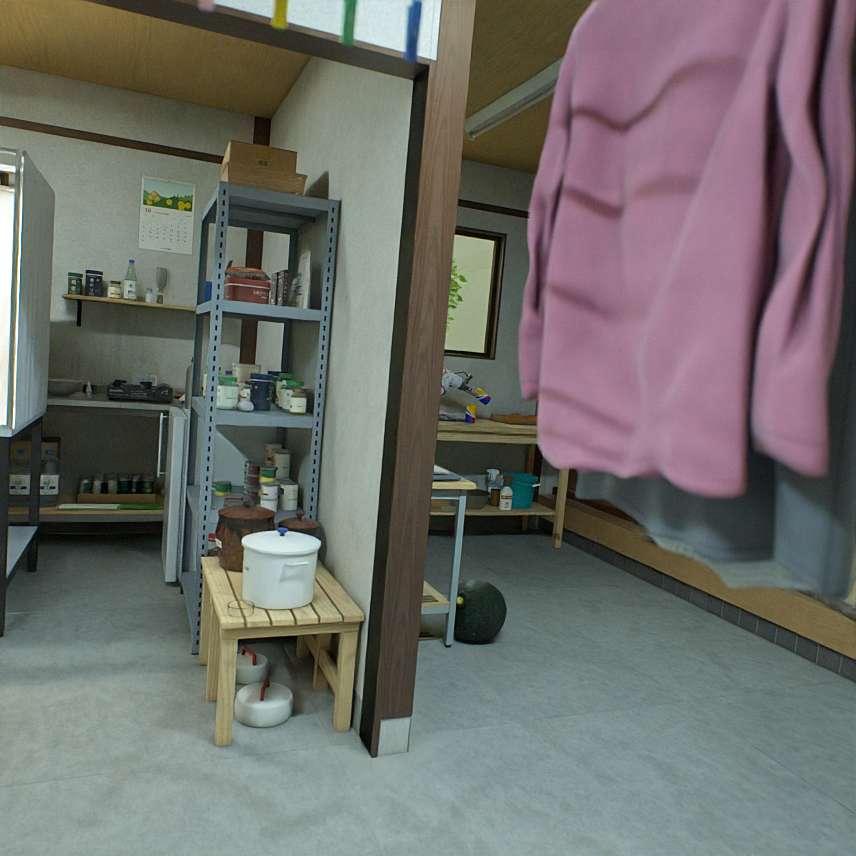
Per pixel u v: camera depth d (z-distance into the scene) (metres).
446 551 4.662
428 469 2.160
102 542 4.195
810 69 0.610
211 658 2.446
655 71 0.847
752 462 0.796
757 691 2.932
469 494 5.113
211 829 1.819
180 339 4.424
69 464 4.276
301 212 3.061
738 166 0.677
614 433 0.872
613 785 2.171
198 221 4.382
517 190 5.148
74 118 4.073
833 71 0.606
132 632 2.973
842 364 0.683
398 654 2.196
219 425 3.500
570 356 0.930
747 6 0.698
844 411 0.680
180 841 1.766
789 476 0.713
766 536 0.792
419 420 2.130
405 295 2.109
